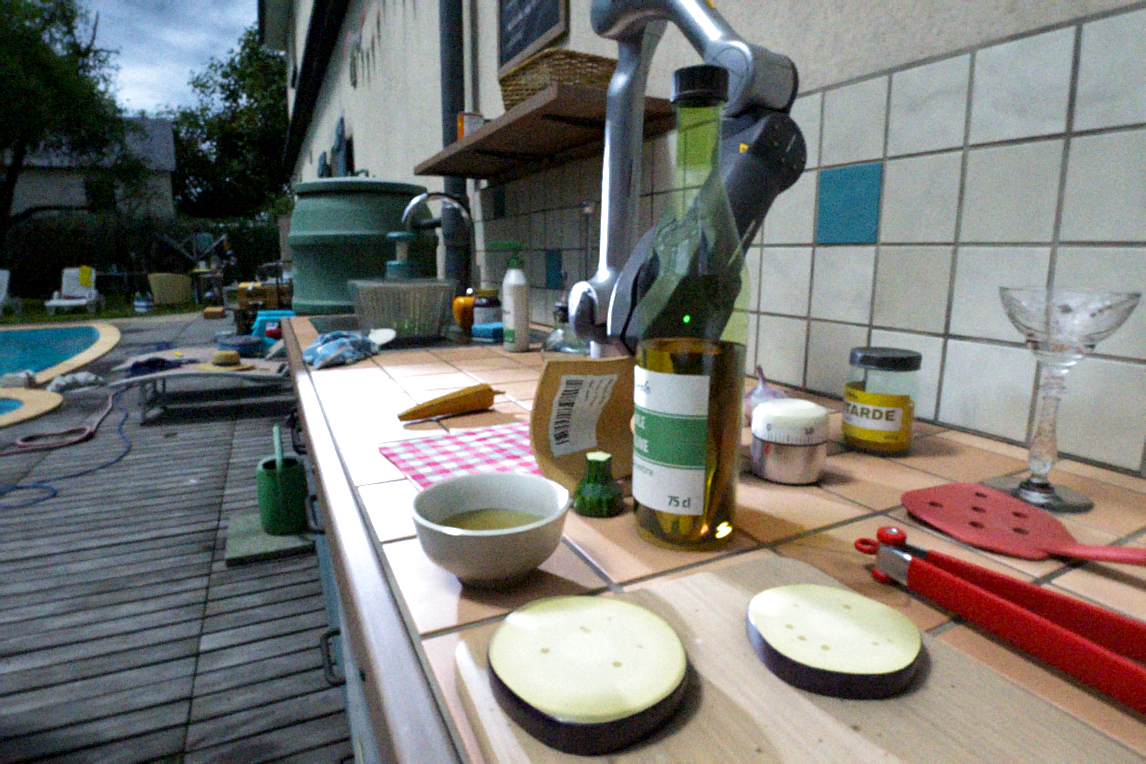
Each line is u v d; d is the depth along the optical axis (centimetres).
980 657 27.9
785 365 88.0
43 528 243.8
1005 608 28.0
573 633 25.2
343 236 207.9
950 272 65.1
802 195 82.3
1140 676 22.9
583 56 109.1
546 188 155.1
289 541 228.4
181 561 219.2
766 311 90.4
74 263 1761.8
